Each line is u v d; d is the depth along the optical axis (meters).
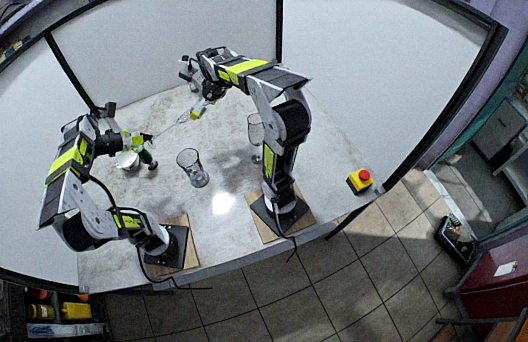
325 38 0.718
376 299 1.095
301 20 0.812
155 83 1.030
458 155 1.775
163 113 0.967
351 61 0.641
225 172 0.751
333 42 0.685
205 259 0.571
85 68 0.746
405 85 0.466
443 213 1.406
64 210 0.178
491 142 1.559
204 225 0.635
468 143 1.885
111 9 0.599
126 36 0.742
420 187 1.574
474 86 0.260
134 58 0.855
